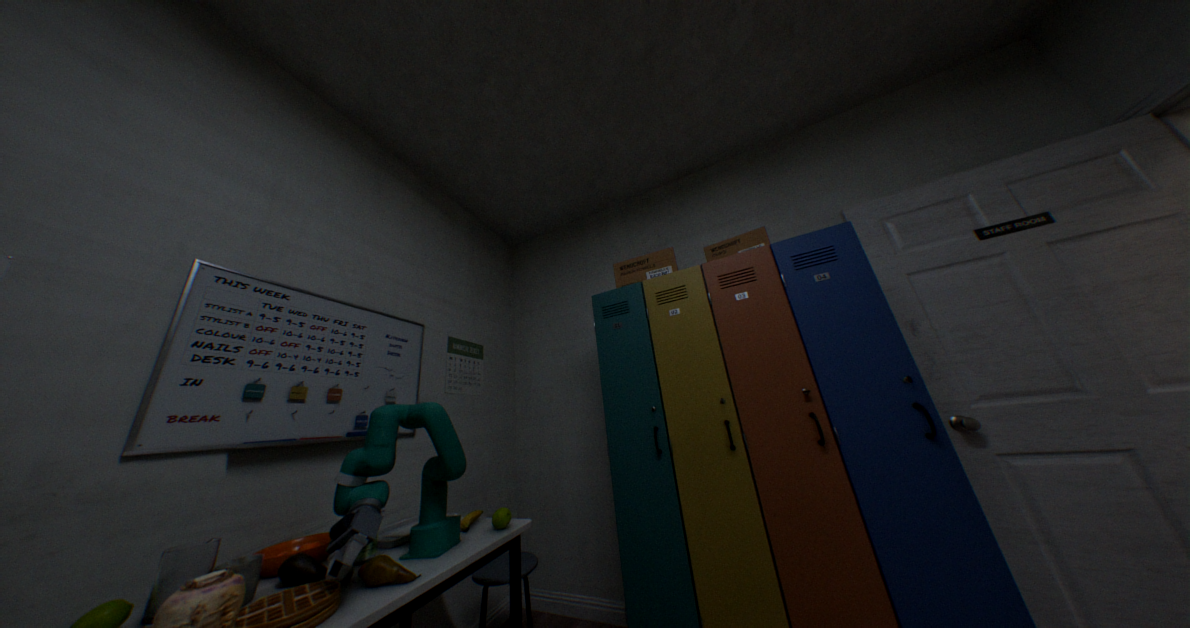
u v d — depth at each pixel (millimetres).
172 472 826
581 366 2082
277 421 1032
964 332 1224
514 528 1050
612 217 2285
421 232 1790
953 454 929
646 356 1437
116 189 842
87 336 755
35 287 709
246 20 1141
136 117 902
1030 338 1140
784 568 1034
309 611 575
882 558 940
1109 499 980
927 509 925
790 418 1132
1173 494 931
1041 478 1050
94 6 875
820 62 1477
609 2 1192
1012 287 1194
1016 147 1376
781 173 1812
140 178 884
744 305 1302
